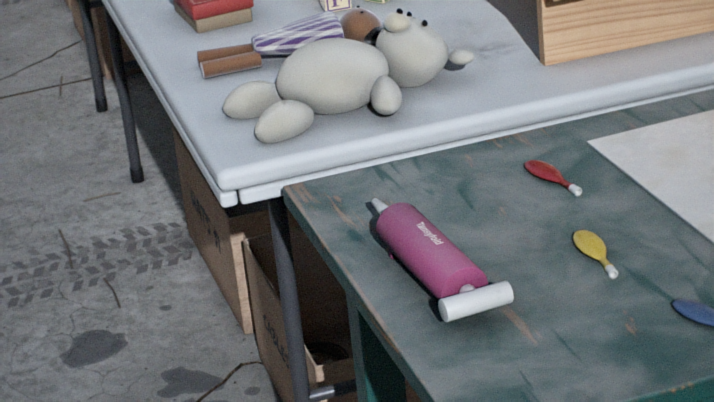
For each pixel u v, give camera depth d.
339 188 2.036
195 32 2.506
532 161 2.035
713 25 2.320
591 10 2.253
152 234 3.584
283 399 2.950
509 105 2.163
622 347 1.662
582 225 1.895
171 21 2.559
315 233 1.942
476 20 2.440
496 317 1.737
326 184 2.049
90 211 3.711
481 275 1.736
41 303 3.363
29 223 3.687
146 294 3.356
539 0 2.232
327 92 2.143
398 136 2.122
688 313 1.693
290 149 2.107
